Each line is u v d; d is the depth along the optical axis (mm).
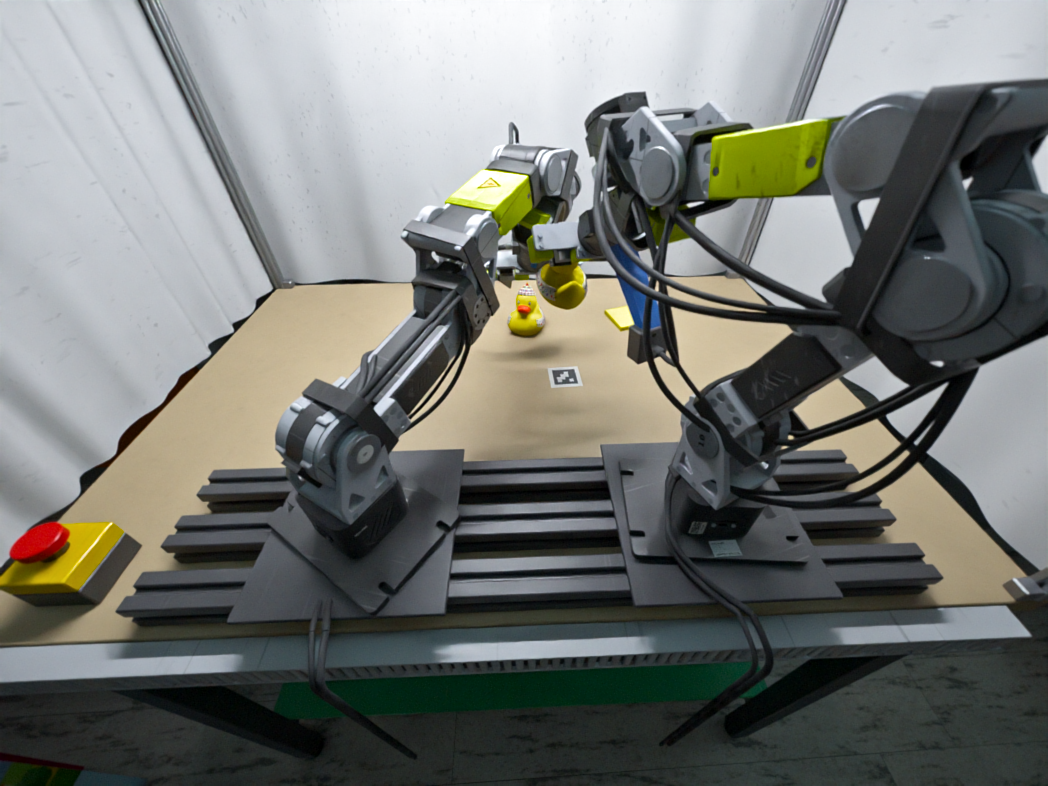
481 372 728
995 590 437
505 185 448
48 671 388
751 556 410
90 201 574
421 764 1006
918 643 410
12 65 486
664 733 1048
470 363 748
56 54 535
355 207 894
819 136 219
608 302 918
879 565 424
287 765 1006
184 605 392
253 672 393
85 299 561
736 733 997
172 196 710
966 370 230
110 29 602
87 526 442
